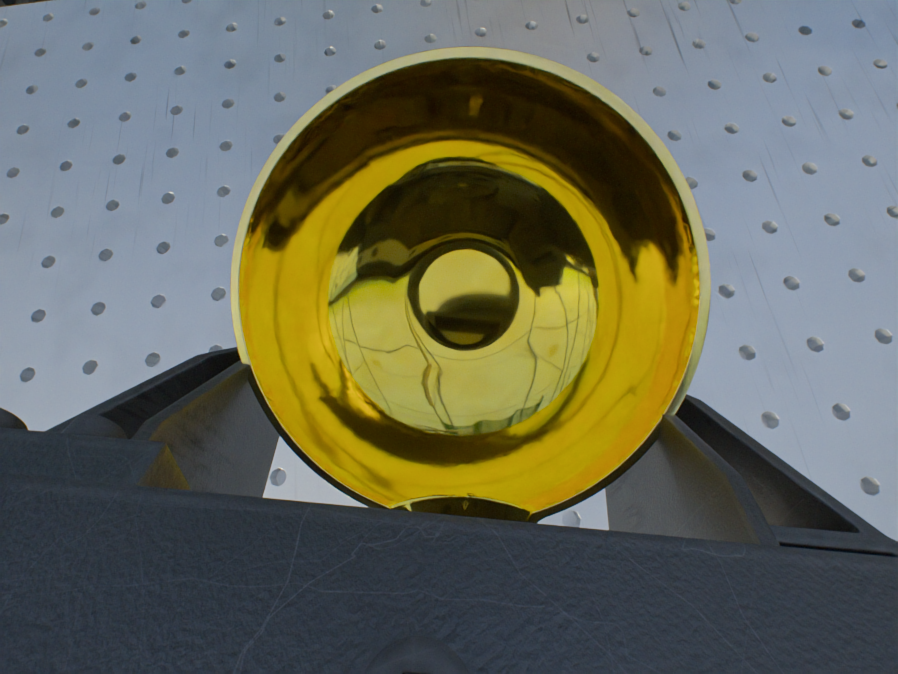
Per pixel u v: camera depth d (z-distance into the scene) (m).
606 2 0.440
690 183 0.381
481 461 0.089
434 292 0.100
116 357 0.350
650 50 0.422
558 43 0.427
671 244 0.072
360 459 0.085
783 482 0.068
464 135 0.082
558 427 0.088
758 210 0.362
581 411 0.086
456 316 0.100
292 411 0.082
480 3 0.448
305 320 0.090
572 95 0.068
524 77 0.069
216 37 0.451
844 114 0.393
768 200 0.365
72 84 0.441
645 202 0.073
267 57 0.440
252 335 0.079
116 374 0.346
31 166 0.412
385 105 0.075
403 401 0.097
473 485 0.085
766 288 0.342
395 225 0.095
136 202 0.394
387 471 0.086
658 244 0.074
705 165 0.378
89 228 0.388
